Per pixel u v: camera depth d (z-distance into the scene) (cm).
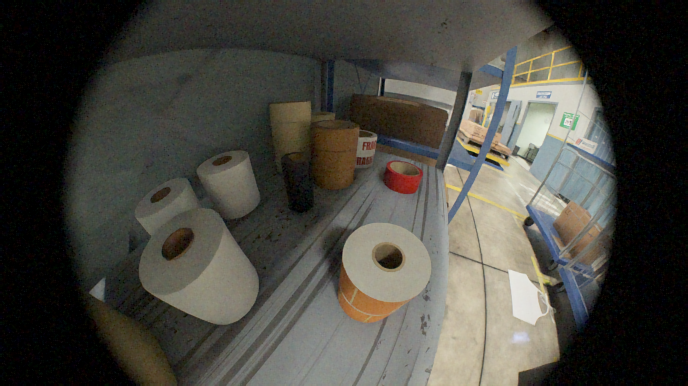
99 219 9.7
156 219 13.0
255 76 34.6
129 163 14.9
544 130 272.9
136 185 17.3
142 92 12.6
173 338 8.8
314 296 17.7
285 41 25.2
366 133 47.8
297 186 26.3
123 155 13.3
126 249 15.7
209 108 27.9
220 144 32.4
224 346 10.6
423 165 52.3
